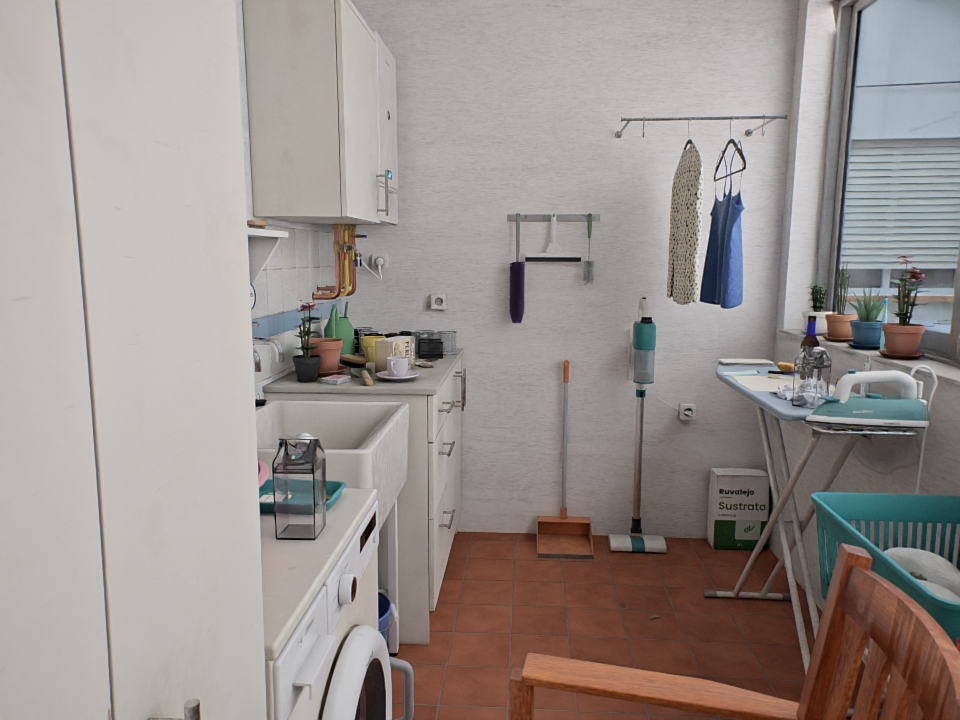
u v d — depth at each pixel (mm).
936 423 1976
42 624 468
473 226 3235
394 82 3016
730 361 2831
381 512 1889
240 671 790
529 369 3315
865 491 2374
